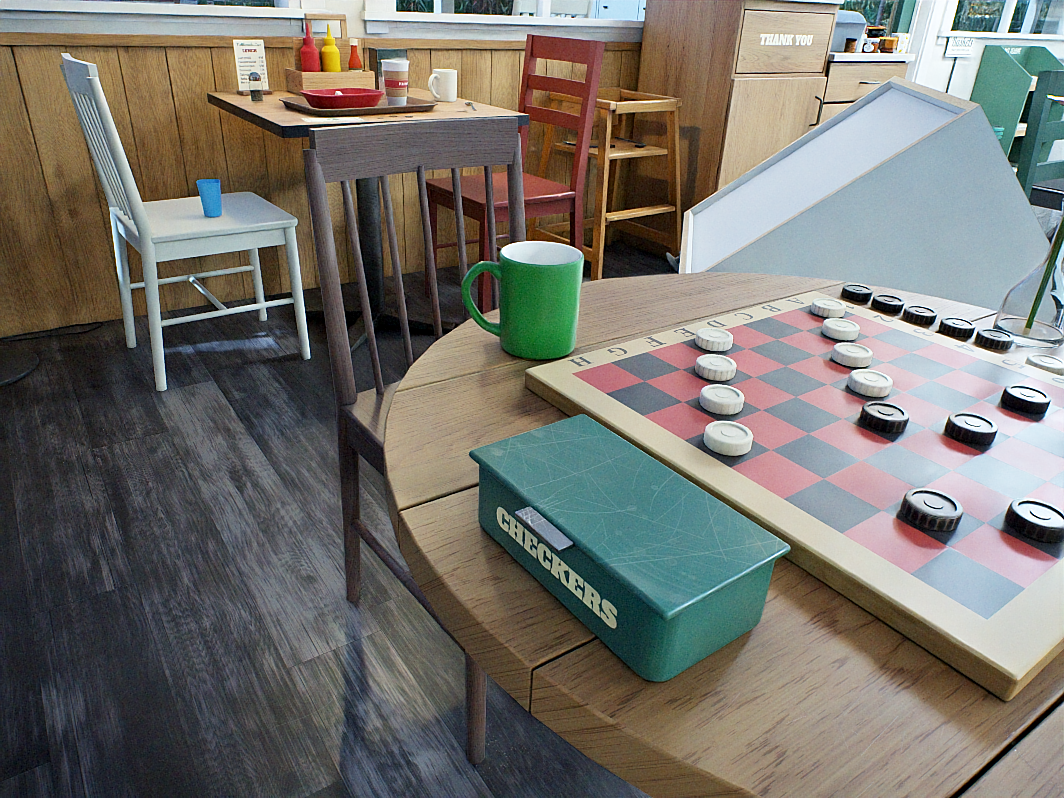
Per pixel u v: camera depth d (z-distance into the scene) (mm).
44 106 2341
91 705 1255
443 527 495
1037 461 565
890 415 600
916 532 480
